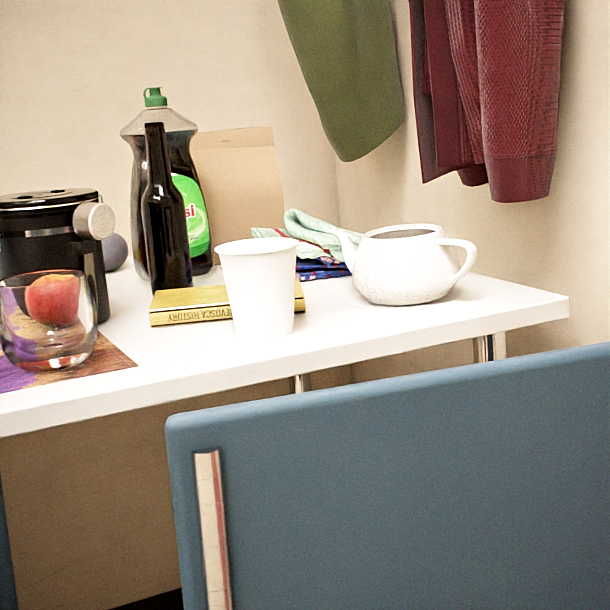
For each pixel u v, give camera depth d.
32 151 1.574
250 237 1.509
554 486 0.626
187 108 1.681
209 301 1.141
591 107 1.177
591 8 1.150
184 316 1.123
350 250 1.218
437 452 0.589
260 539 0.565
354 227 1.800
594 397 0.616
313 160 1.807
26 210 1.081
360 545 0.590
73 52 1.580
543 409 0.605
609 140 1.158
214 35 1.684
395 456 0.579
